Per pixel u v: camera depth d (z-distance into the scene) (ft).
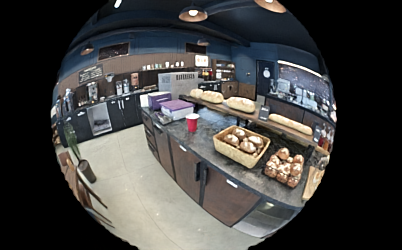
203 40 8.086
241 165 1.831
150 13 5.569
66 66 3.688
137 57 9.848
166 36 10.876
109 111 7.876
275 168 1.402
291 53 9.537
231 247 1.145
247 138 2.366
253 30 9.226
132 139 7.918
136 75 9.399
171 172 4.302
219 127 3.231
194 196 3.276
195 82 5.571
